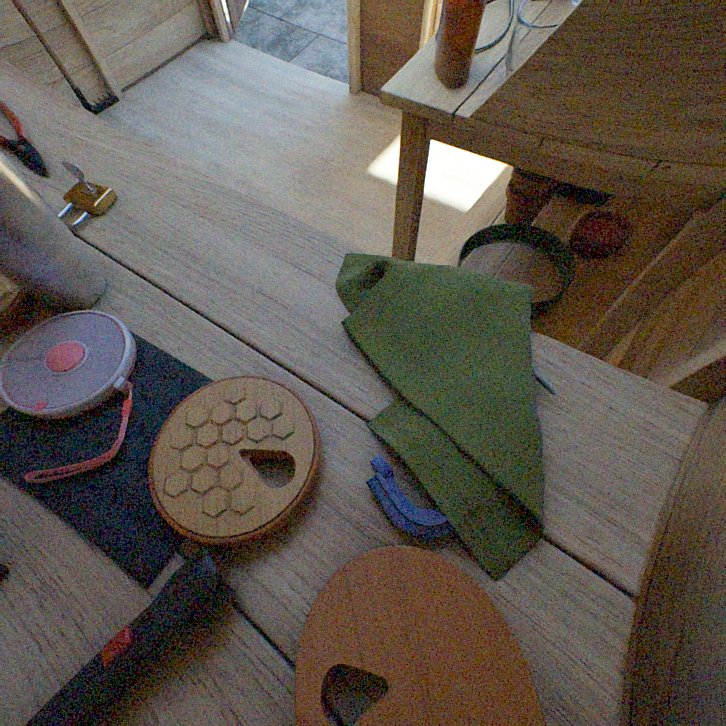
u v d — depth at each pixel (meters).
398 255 1.041
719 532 0.416
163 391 0.436
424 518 0.346
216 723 0.311
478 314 0.425
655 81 0.538
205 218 0.570
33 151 0.636
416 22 1.892
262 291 0.500
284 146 2.080
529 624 0.323
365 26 2.031
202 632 0.334
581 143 0.608
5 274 0.442
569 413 0.399
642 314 0.776
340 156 2.013
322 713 0.289
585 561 0.341
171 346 0.469
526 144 0.647
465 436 0.361
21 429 0.427
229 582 0.324
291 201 1.883
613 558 0.341
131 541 0.366
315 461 0.368
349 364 0.441
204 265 0.527
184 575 0.318
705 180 0.576
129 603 0.348
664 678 0.398
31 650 0.343
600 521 0.353
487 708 0.286
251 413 0.391
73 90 2.125
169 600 0.311
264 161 2.034
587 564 0.342
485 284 0.438
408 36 1.944
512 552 0.340
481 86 0.703
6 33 2.016
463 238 1.357
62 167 0.637
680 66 0.525
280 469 0.391
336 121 2.149
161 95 2.351
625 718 0.421
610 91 0.559
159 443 0.386
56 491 0.393
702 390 0.547
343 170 1.962
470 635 0.302
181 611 0.307
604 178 0.660
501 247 1.326
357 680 0.313
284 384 0.409
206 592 0.311
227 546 0.355
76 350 0.439
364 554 0.330
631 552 0.343
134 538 0.367
